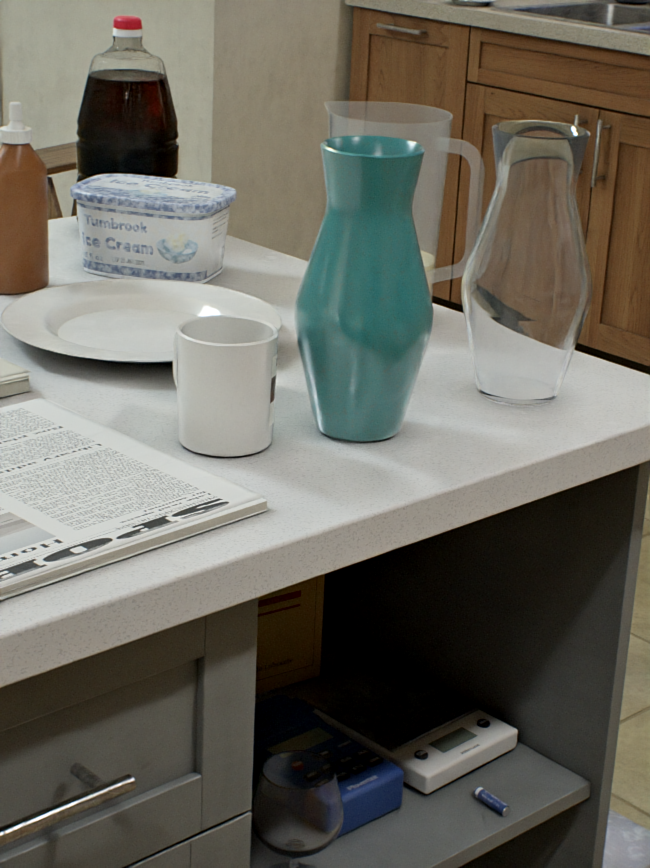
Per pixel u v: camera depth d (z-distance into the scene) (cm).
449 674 181.8
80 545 114.8
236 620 122.4
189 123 457.0
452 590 178.6
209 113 455.7
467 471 133.3
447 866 156.0
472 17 439.1
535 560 168.4
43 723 113.8
